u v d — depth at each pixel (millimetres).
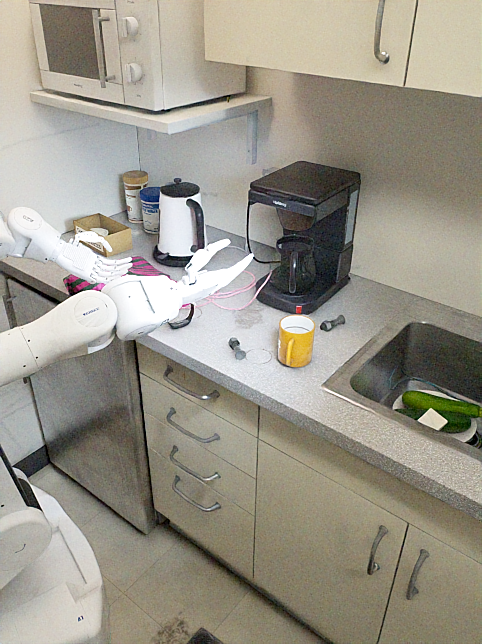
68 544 1579
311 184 1379
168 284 1001
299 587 1533
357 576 1351
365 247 1639
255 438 1376
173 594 1800
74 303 923
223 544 1699
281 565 1544
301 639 1685
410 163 1450
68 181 1879
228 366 1304
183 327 1440
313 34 1119
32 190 1786
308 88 1542
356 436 1115
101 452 1875
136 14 1290
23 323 1836
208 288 1045
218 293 1575
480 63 957
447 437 1113
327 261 1554
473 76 972
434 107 1356
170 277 1667
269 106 1643
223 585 1828
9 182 1716
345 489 1247
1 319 1860
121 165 2031
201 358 1329
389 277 1630
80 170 1901
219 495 1594
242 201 1860
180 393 1501
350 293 1599
